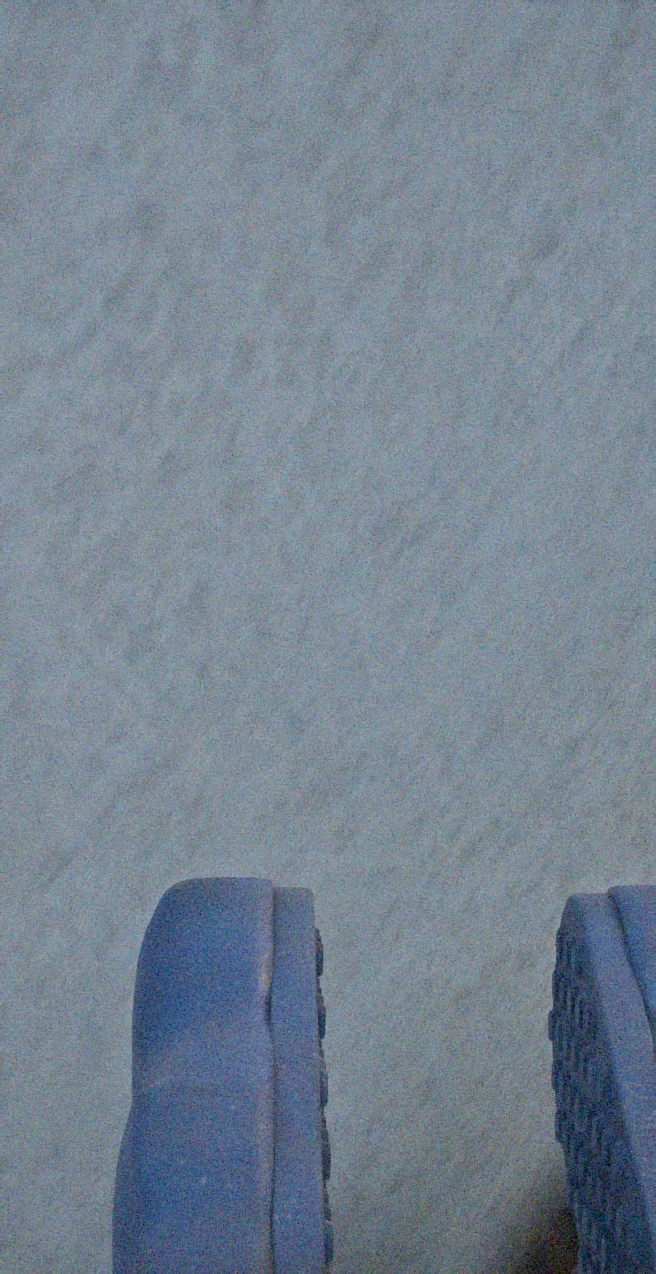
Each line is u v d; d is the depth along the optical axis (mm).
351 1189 417
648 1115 169
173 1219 157
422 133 256
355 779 329
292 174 240
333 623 299
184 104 220
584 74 277
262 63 226
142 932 301
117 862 286
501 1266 526
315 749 314
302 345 258
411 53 246
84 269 221
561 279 300
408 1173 439
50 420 229
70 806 270
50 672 252
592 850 427
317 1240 156
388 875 356
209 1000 180
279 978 182
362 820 338
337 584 294
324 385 267
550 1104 491
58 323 222
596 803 416
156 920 193
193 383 245
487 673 347
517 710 363
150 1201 159
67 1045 300
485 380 298
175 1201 159
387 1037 392
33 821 265
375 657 314
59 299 220
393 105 248
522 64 265
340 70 237
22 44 198
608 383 328
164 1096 167
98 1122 320
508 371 301
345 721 316
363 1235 436
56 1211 323
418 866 364
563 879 423
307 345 259
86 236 218
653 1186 162
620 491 351
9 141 203
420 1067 413
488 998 423
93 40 205
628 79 287
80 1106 312
